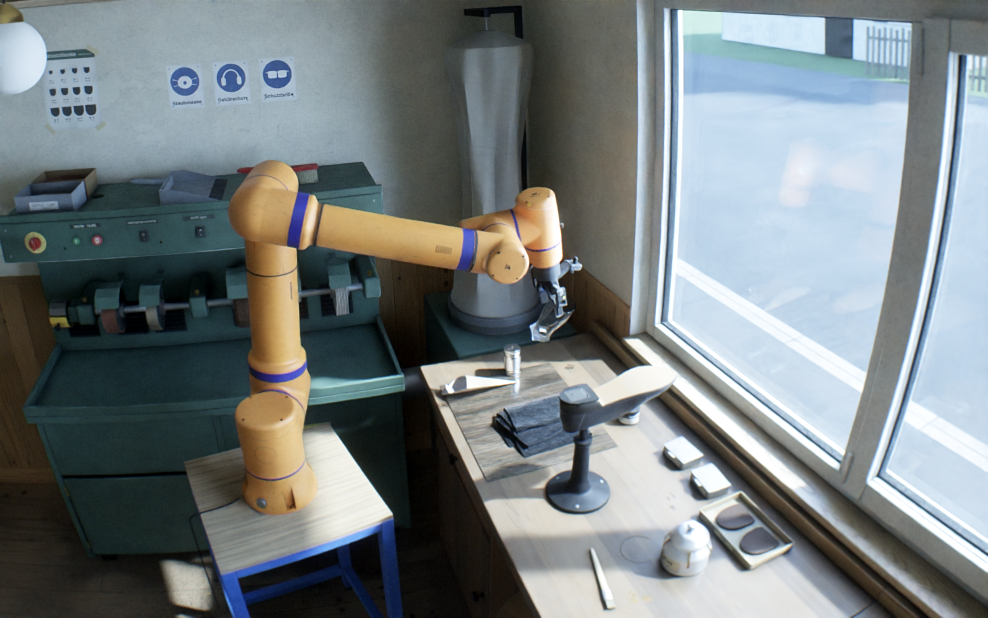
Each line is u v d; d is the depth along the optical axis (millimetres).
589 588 965
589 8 1967
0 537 1848
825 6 1103
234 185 2132
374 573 1858
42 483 2225
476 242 1370
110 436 1775
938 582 650
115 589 1698
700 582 920
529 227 1504
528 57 2068
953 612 562
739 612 819
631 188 1785
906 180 923
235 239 1907
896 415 894
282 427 1352
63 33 2129
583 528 1135
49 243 1785
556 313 1570
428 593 1752
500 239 1388
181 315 2154
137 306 1942
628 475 1282
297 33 2307
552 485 1273
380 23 2367
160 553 1912
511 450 1430
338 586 1796
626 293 1826
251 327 1534
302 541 1252
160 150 2240
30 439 2212
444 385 1746
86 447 1761
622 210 1840
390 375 1956
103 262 2084
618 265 1872
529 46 2133
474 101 2057
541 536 1129
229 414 1852
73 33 2137
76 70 2149
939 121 836
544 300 1644
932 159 849
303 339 2209
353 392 1869
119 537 1808
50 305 1866
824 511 951
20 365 2184
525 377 1752
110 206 1926
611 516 1158
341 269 2033
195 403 1765
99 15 2152
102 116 2185
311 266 2244
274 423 1349
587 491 1224
